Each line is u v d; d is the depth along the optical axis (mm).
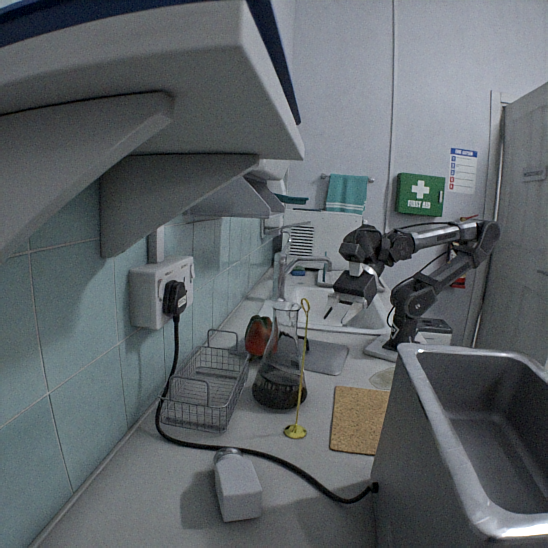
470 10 1838
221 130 233
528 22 1762
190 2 110
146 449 470
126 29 99
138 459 447
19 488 273
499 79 1917
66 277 348
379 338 916
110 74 116
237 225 1082
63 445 347
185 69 115
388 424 373
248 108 170
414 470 256
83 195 361
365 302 692
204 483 416
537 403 299
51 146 153
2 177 162
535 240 1627
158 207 380
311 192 2342
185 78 125
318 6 2038
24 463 284
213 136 257
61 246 337
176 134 250
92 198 378
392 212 2270
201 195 369
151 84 131
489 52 1886
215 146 310
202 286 809
